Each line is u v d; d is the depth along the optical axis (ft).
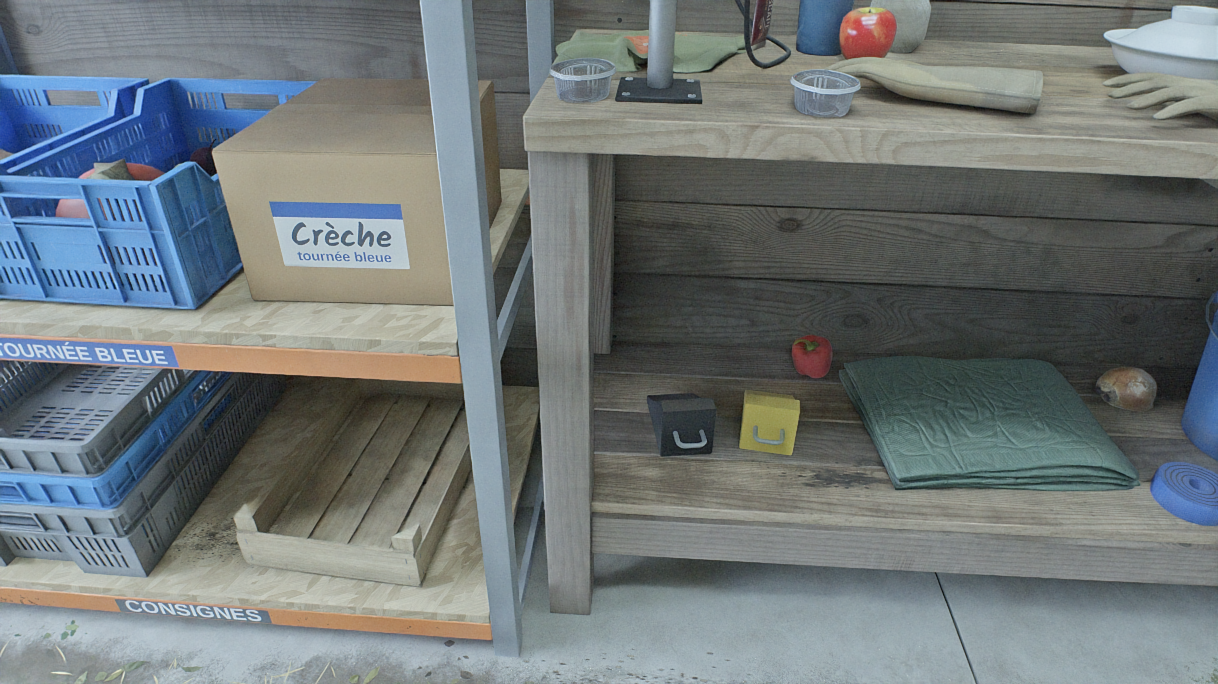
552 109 2.715
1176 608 4.266
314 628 4.087
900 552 3.833
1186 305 4.812
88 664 3.860
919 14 3.590
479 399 3.043
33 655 3.894
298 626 4.096
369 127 3.062
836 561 3.898
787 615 4.210
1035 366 4.586
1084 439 3.957
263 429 5.019
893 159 2.638
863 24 3.315
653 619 4.176
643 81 3.020
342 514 4.324
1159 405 4.606
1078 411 4.228
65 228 2.896
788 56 3.532
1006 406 4.184
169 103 4.187
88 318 3.019
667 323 5.144
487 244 2.749
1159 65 3.113
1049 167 2.615
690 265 4.901
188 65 4.407
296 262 3.048
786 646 4.038
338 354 2.968
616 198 4.687
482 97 3.526
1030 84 2.637
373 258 3.027
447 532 4.265
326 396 5.345
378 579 3.914
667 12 2.776
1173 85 2.765
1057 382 4.451
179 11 4.243
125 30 4.318
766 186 4.581
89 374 4.750
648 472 4.029
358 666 3.896
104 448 3.533
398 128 3.054
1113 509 3.830
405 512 4.347
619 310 5.114
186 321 3.010
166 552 4.098
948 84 2.743
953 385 4.377
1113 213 4.522
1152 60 3.123
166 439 4.012
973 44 3.969
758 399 4.077
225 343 2.980
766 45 3.818
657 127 2.633
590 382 3.382
